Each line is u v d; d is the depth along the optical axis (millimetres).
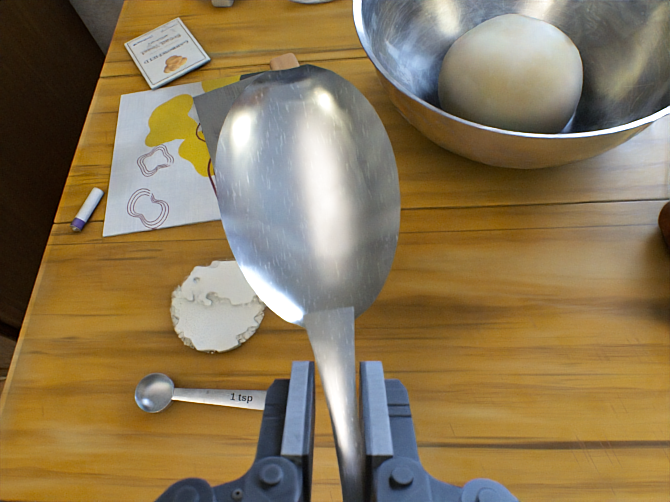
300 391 139
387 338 376
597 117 425
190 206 446
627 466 320
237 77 513
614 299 370
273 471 112
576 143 320
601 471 320
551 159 344
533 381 350
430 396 353
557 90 393
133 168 473
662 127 434
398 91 353
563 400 342
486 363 359
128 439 362
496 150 342
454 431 341
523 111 398
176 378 379
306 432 126
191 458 352
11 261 774
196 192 452
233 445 353
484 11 483
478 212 416
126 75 540
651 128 435
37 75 846
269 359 378
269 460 117
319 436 349
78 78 963
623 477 317
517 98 395
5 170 767
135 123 500
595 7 448
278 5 563
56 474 356
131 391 378
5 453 367
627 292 371
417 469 114
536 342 362
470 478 327
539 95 392
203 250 428
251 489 110
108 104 521
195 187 455
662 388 338
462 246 403
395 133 462
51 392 385
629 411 334
